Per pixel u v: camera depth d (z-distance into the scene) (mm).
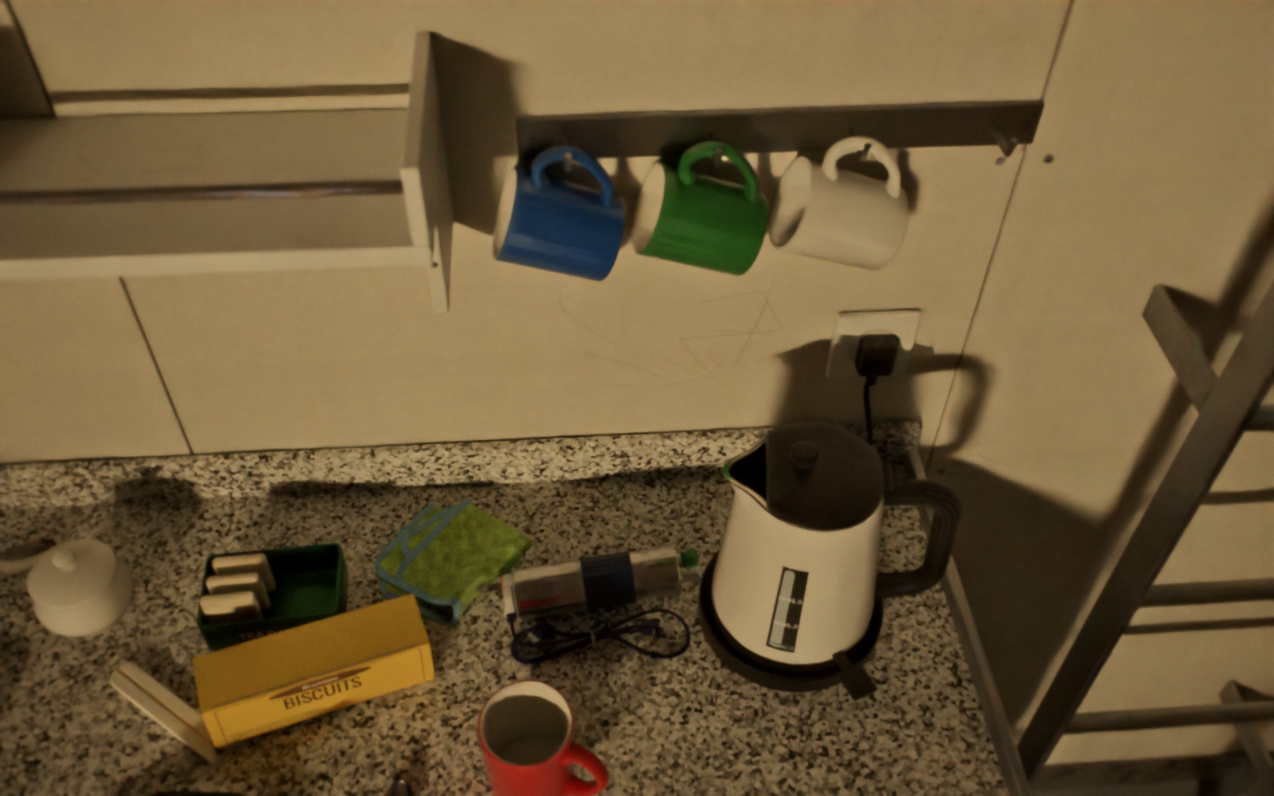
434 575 1165
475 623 1146
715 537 1226
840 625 1056
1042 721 1468
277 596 1160
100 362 1110
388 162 880
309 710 1054
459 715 1076
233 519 1230
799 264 1093
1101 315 1176
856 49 932
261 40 884
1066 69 962
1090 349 1212
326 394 1167
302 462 1217
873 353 1137
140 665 1106
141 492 1231
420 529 1210
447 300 922
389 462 1228
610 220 958
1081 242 1102
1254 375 989
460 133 958
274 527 1224
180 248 803
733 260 976
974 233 1083
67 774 1029
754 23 908
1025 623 1606
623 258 1070
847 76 949
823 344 1174
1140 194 1065
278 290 1064
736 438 1246
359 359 1136
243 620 1113
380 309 1091
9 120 909
